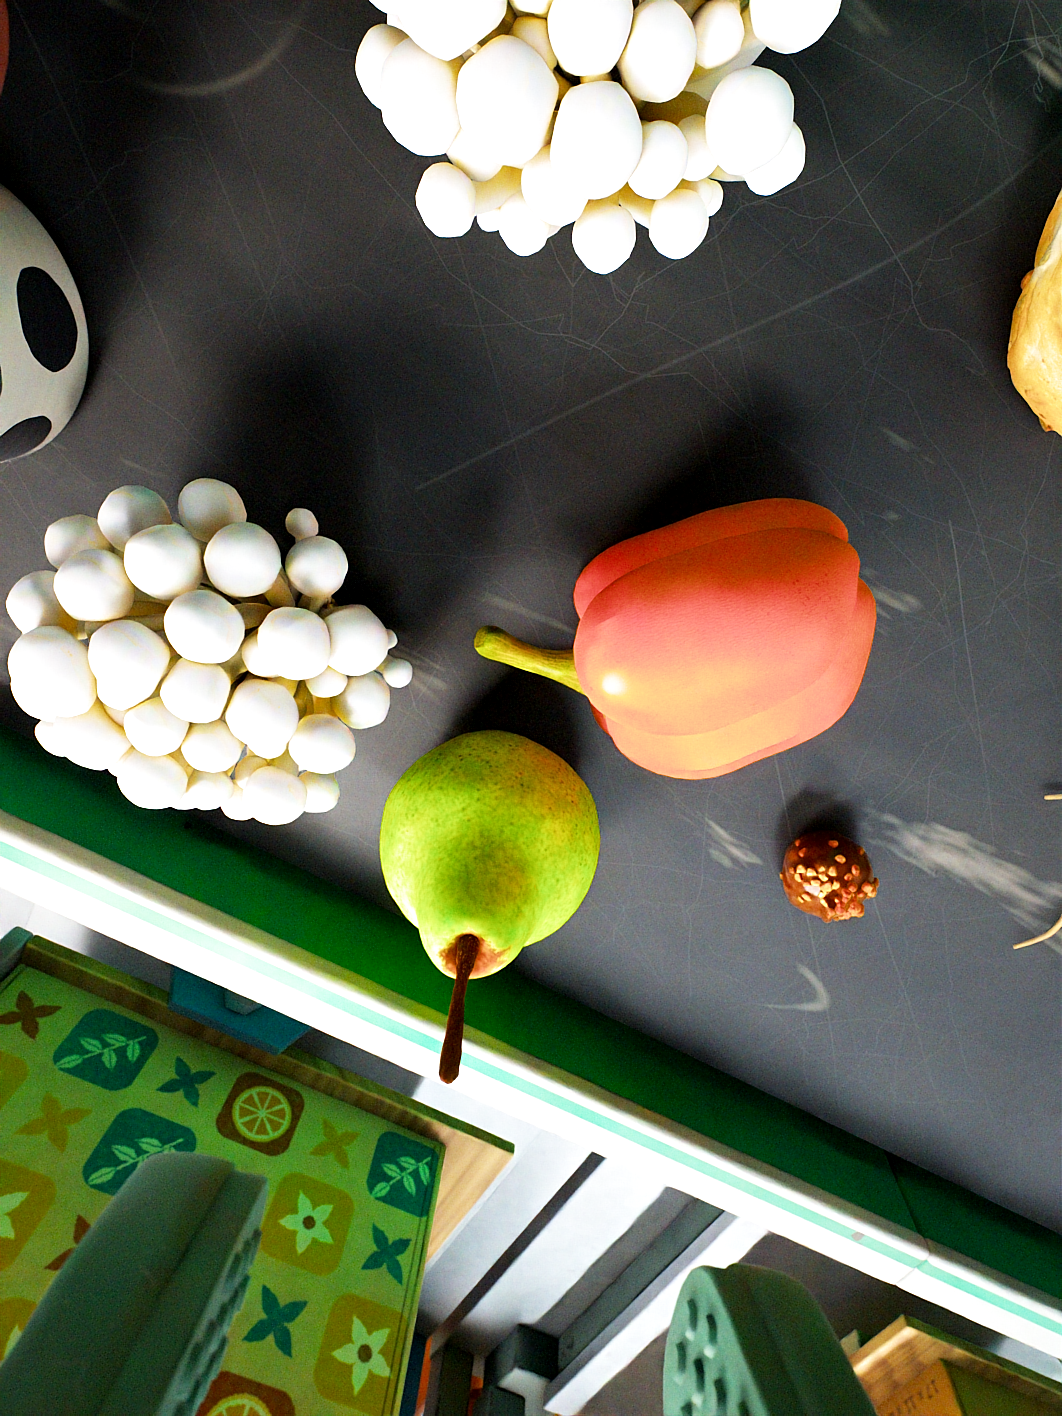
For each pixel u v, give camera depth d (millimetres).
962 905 296
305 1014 281
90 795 290
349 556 251
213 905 277
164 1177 62
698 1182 309
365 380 230
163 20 199
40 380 208
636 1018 322
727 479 238
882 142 204
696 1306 70
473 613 257
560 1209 761
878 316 220
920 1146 345
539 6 139
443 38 138
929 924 299
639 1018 322
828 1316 708
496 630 218
